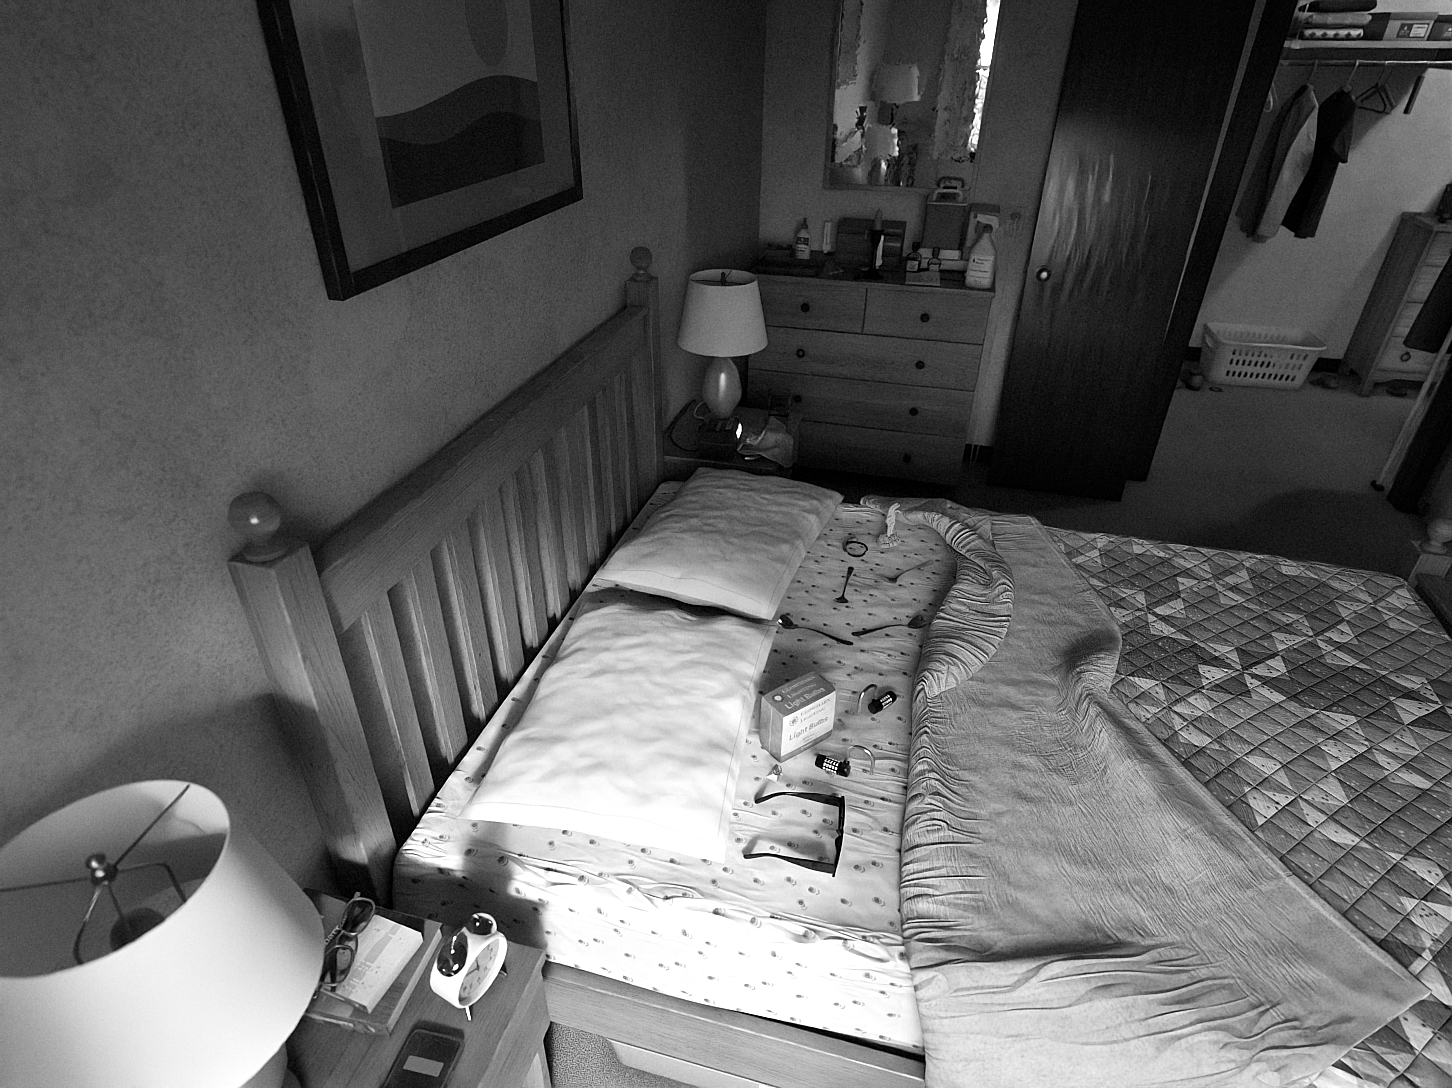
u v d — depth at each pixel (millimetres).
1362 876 1359
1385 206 4637
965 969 1189
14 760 863
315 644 1143
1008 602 1842
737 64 3025
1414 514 3626
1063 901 1300
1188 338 3517
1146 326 3377
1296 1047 1110
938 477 3581
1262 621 1936
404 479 1436
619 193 2156
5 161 775
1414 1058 1117
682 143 2572
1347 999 1174
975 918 1273
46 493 853
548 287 1849
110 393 903
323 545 1210
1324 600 2010
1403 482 3638
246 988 801
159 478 976
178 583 1022
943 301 3209
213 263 1005
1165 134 3099
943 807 1396
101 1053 725
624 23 2036
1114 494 3682
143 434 948
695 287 2538
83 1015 709
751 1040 1354
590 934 1365
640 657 1610
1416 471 3556
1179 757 1573
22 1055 719
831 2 3238
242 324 1059
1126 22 2993
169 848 944
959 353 3293
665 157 2445
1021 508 3634
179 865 969
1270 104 4538
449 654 1543
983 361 3780
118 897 946
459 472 1471
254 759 1190
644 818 1327
